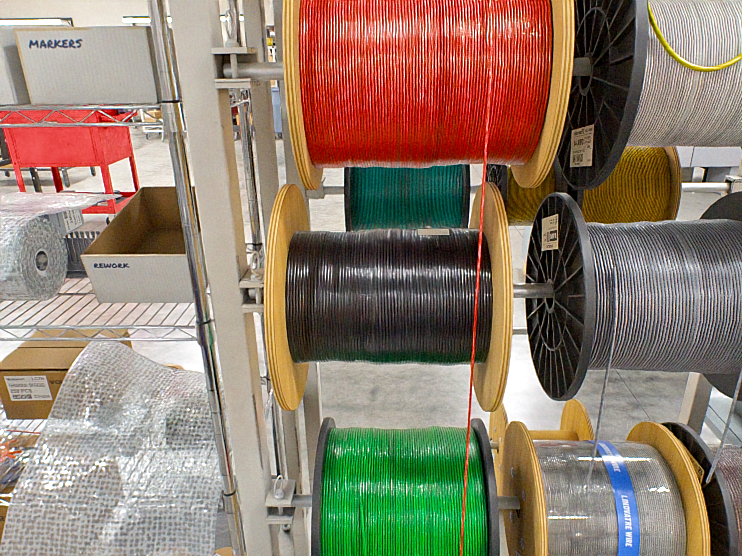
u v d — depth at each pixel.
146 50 0.822
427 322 0.735
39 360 1.346
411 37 0.596
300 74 0.606
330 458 0.920
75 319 3.147
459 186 1.328
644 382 2.474
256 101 1.024
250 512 0.975
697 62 0.614
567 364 0.765
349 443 0.946
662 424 1.034
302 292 0.737
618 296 0.713
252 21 0.972
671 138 0.679
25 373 1.318
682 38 0.611
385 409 2.316
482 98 0.615
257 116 1.035
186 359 2.718
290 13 0.573
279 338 0.702
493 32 0.598
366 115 0.628
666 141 0.689
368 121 0.631
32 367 1.316
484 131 0.643
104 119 4.432
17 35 0.816
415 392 2.428
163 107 0.830
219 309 0.821
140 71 0.833
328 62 0.603
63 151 4.477
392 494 0.876
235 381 0.870
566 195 0.766
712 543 0.889
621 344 0.733
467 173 1.290
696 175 6.395
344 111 0.627
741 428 1.735
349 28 0.600
